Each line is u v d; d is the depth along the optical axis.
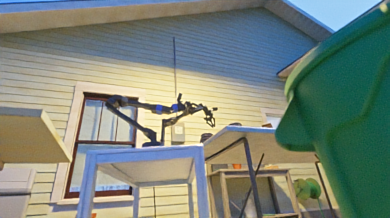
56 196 2.437
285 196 3.559
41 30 3.377
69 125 2.843
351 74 0.424
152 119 3.344
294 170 3.883
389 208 0.364
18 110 0.713
